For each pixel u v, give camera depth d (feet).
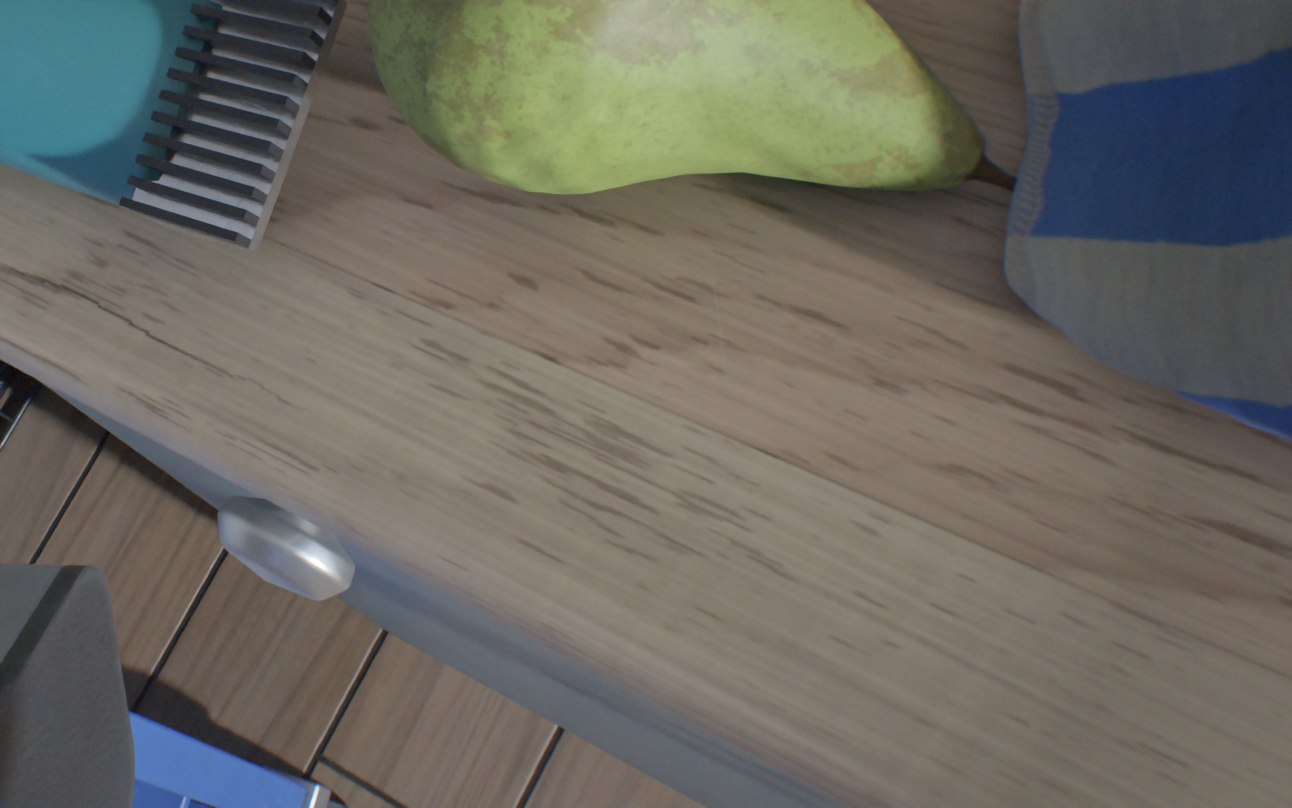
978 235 0.880
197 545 4.108
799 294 0.902
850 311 0.888
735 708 0.837
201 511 4.139
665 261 0.936
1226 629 0.770
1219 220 0.809
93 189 1.041
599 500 0.897
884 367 0.871
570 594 0.884
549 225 0.970
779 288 0.907
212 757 3.066
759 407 0.886
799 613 0.839
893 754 0.799
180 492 4.180
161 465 2.522
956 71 0.919
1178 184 0.830
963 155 0.851
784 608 0.842
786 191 0.927
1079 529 0.808
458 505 0.924
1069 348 0.842
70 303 1.068
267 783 3.290
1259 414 0.772
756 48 0.842
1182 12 0.845
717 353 0.905
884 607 0.826
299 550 1.265
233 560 4.058
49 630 0.375
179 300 1.040
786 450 0.872
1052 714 0.782
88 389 1.054
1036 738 0.780
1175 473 0.803
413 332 0.975
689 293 0.924
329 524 0.982
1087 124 0.872
